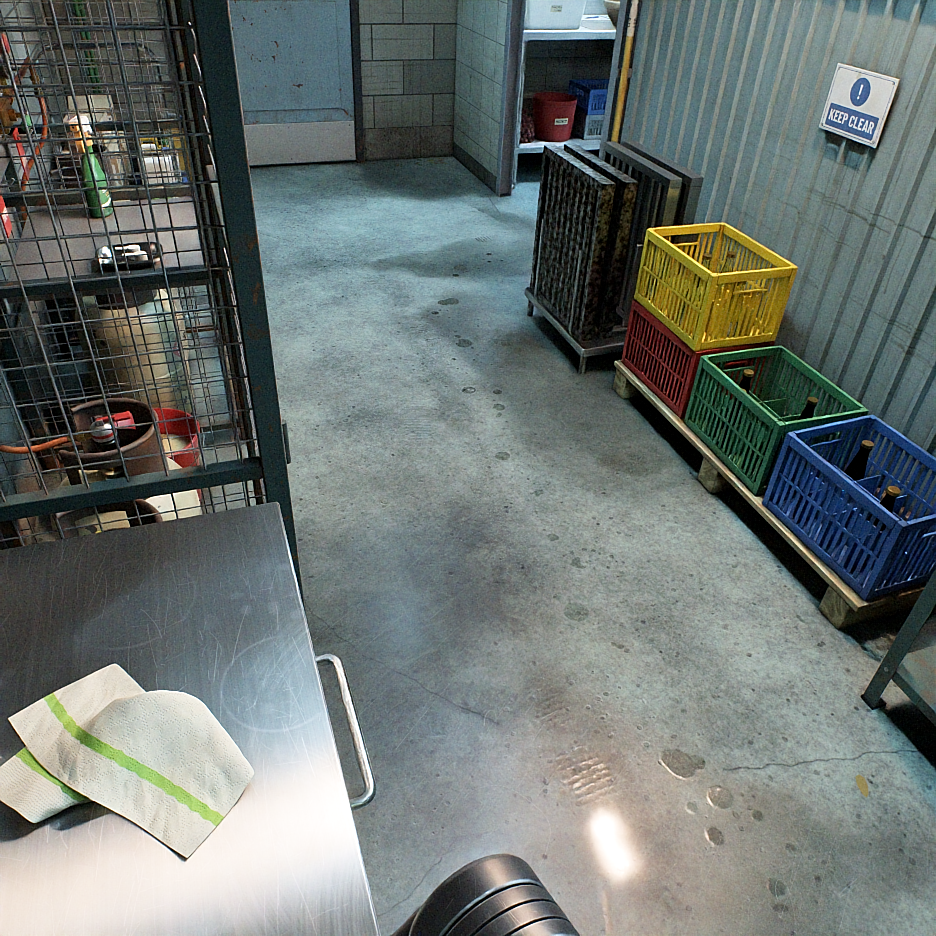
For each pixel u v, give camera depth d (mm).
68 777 648
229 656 778
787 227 2443
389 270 3693
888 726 1744
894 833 1543
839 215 2239
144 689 743
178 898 592
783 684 1827
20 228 2644
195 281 1644
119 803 647
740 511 2339
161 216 1908
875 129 2055
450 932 345
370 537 2180
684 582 2086
